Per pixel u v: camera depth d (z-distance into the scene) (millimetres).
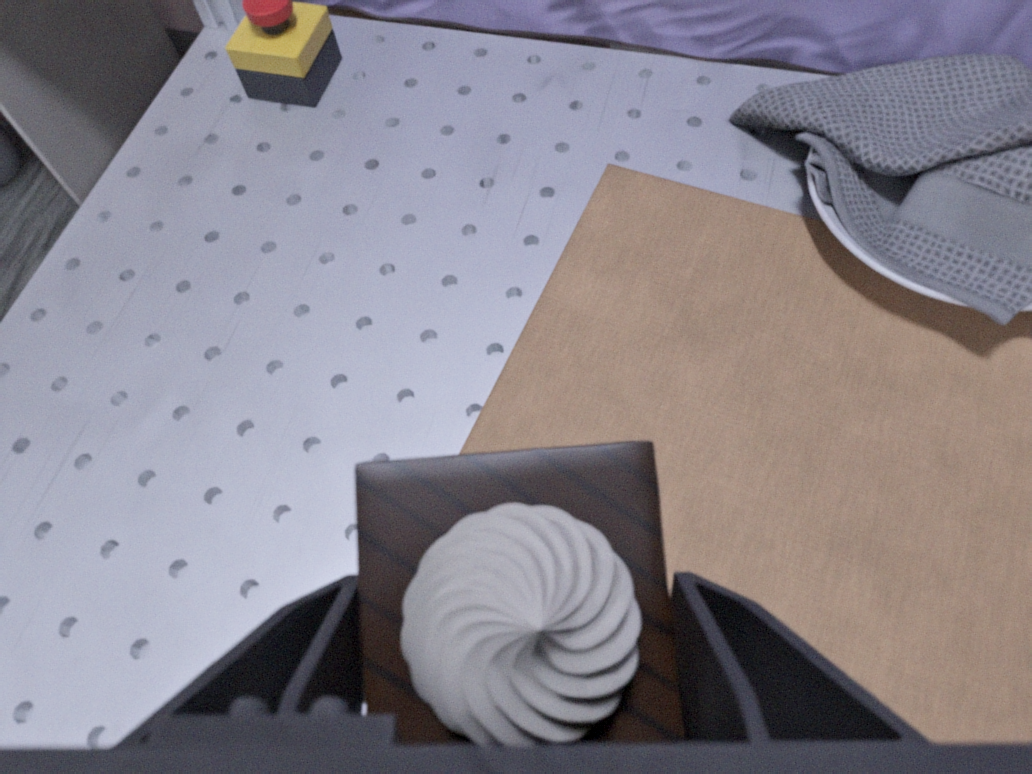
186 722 72
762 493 471
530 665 102
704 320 534
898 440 482
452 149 637
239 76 663
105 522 498
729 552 456
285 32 641
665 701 124
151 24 1984
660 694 124
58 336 574
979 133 484
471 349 542
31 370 560
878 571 444
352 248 594
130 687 447
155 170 650
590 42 1740
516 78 673
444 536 115
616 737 123
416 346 546
